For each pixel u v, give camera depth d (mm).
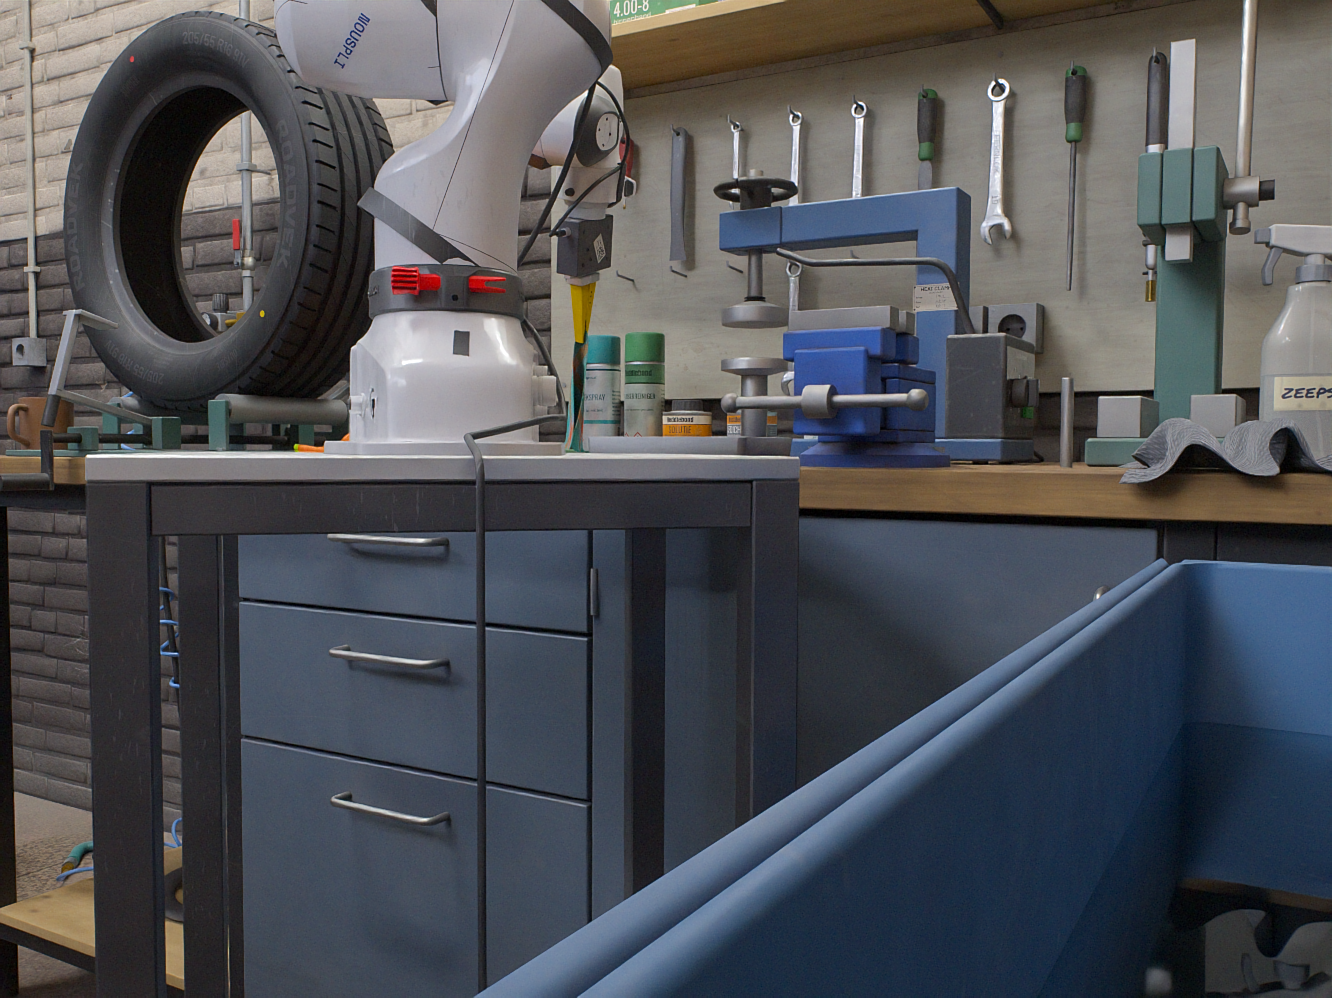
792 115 1794
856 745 1095
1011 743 349
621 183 1559
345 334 1795
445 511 722
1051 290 1635
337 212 1685
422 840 1379
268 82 1683
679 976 173
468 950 1350
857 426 1034
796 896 207
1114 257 1591
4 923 1854
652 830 1134
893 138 1742
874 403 1000
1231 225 1243
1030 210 1645
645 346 1790
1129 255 1582
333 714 1446
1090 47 1596
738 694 808
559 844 1277
